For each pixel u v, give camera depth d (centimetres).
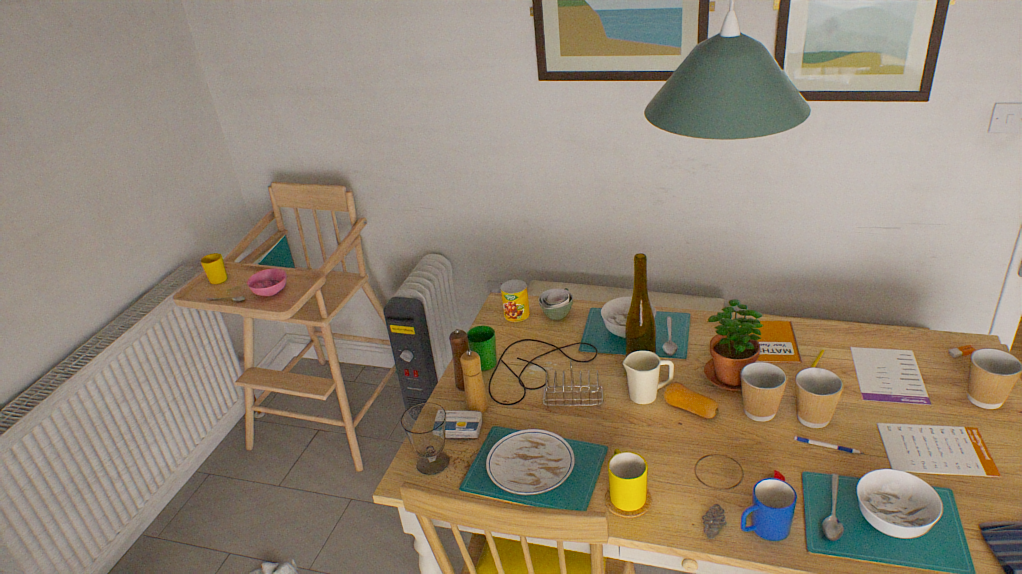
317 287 247.7
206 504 274.6
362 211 292.5
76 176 230.2
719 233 254.6
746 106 131.4
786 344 201.5
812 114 225.2
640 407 186.6
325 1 250.0
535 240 277.1
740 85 131.8
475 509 146.4
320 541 255.6
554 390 186.4
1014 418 172.4
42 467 212.8
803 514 155.2
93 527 231.2
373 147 275.3
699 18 217.6
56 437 215.9
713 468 167.8
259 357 324.6
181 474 265.9
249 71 273.0
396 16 245.8
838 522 151.1
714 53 133.8
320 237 285.2
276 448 296.2
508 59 242.8
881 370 190.0
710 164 242.5
